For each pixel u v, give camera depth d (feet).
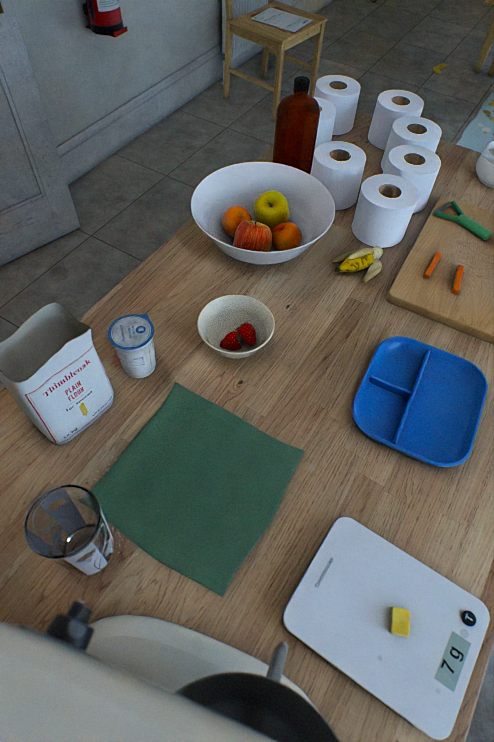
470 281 3.111
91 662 0.997
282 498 2.332
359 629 1.969
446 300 3.010
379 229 3.246
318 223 3.199
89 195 8.390
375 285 3.167
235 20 9.129
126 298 3.039
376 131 4.023
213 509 2.279
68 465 2.397
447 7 13.688
